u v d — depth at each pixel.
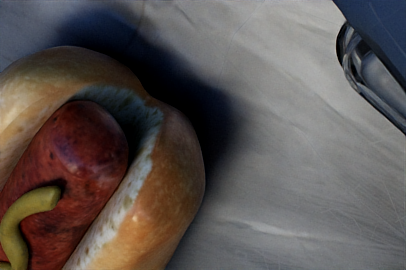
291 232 0.278
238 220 0.283
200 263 0.298
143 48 0.263
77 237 0.252
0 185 0.253
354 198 0.263
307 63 0.246
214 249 0.293
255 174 0.272
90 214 0.243
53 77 0.236
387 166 0.254
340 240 0.273
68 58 0.243
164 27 0.257
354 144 0.254
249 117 0.262
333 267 0.279
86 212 0.241
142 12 0.257
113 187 0.237
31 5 0.270
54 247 0.250
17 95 0.233
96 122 0.234
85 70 0.242
